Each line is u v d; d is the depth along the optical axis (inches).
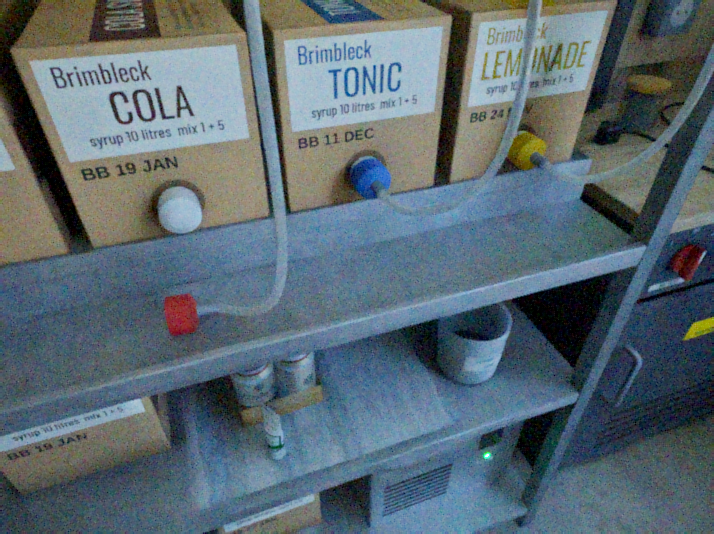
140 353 20.79
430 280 24.59
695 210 30.15
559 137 27.42
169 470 28.84
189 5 22.16
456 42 23.12
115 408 26.24
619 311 28.41
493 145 26.14
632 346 37.04
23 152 18.71
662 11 38.50
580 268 24.58
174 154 20.57
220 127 20.57
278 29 19.20
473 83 23.51
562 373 34.54
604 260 24.89
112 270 22.51
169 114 19.57
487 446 39.88
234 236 23.67
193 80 19.14
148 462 29.22
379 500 39.20
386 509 40.61
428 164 25.39
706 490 48.54
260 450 29.78
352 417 31.60
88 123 18.77
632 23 39.94
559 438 36.48
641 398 43.57
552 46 23.83
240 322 22.23
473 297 22.99
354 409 32.07
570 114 26.72
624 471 49.93
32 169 19.28
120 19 20.01
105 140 19.33
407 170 25.15
